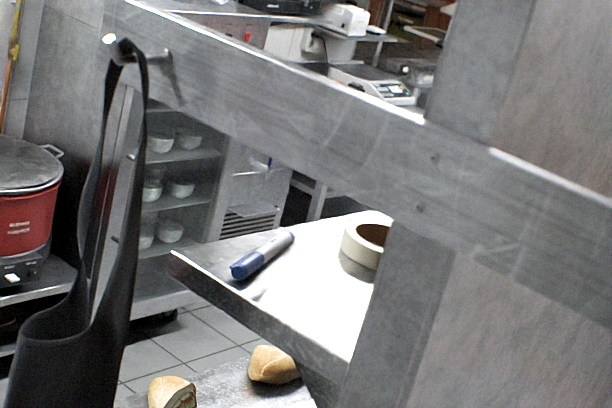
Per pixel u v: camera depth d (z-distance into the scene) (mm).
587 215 639
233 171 3588
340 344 879
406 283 765
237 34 3294
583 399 1219
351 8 4398
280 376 1891
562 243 654
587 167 879
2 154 3068
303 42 4516
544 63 718
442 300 749
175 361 3575
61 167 3139
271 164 3885
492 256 690
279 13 3801
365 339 798
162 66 880
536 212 663
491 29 690
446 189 708
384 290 780
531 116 739
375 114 740
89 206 925
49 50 3296
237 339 3851
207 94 852
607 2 763
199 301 4081
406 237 760
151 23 888
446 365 815
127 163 3154
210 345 3752
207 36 844
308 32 4487
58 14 3241
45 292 3098
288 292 956
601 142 881
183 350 3665
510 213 677
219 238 3959
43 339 942
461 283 767
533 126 749
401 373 779
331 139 770
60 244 3387
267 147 815
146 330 3738
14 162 3032
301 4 3811
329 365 866
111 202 3178
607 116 866
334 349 867
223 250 1014
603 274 637
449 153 702
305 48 4514
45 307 3706
